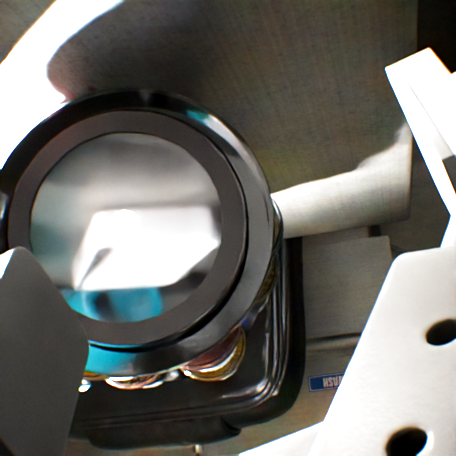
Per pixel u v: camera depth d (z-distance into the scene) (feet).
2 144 1.497
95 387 4.508
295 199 2.095
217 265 1.231
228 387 4.106
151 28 1.130
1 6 1.019
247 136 1.604
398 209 2.312
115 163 1.278
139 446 4.365
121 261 1.245
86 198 1.268
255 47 1.224
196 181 1.265
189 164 1.271
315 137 1.649
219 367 1.589
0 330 0.365
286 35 1.194
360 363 0.169
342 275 6.655
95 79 1.273
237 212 1.247
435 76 0.327
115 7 1.061
